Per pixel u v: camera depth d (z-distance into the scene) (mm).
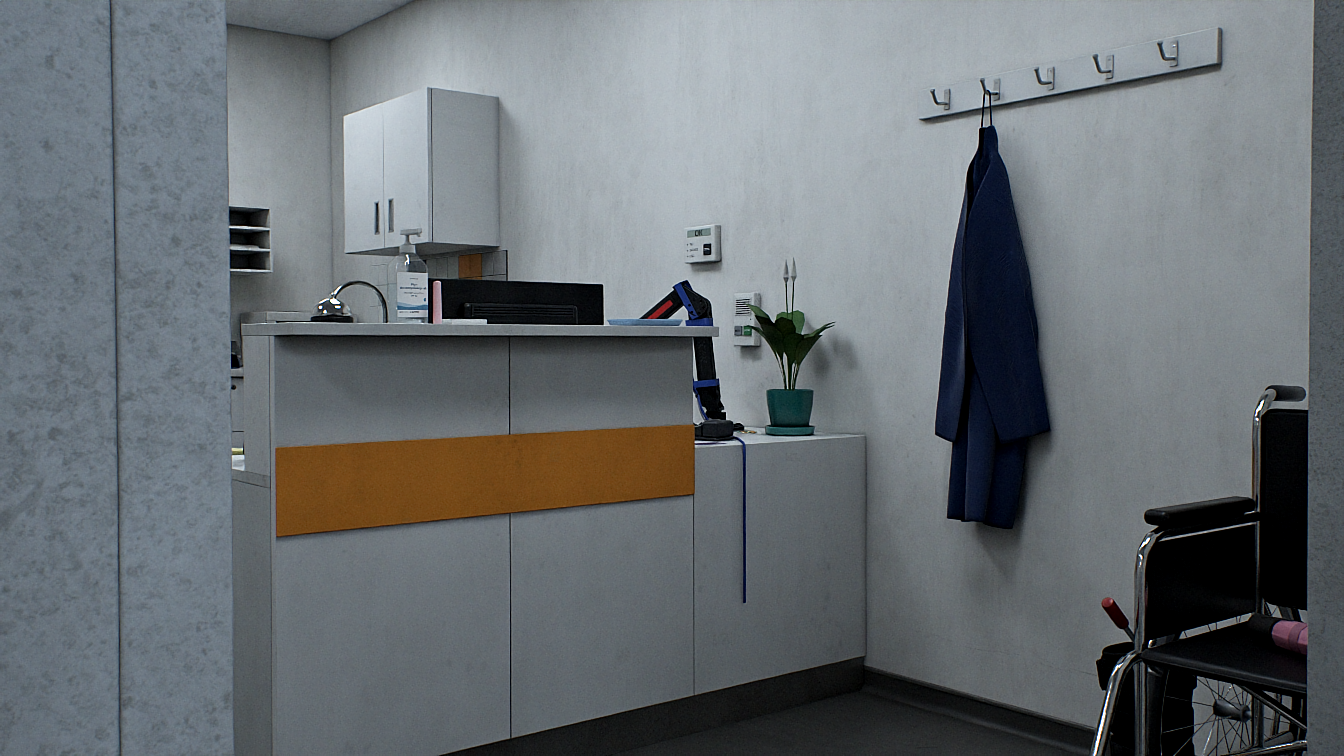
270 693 2518
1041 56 3103
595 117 4611
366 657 2615
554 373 2899
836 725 3258
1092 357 3004
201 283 413
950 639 3354
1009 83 3157
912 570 3454
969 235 3097
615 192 4520
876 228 3537
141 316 401
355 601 2597
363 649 2611
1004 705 3215
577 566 2949
